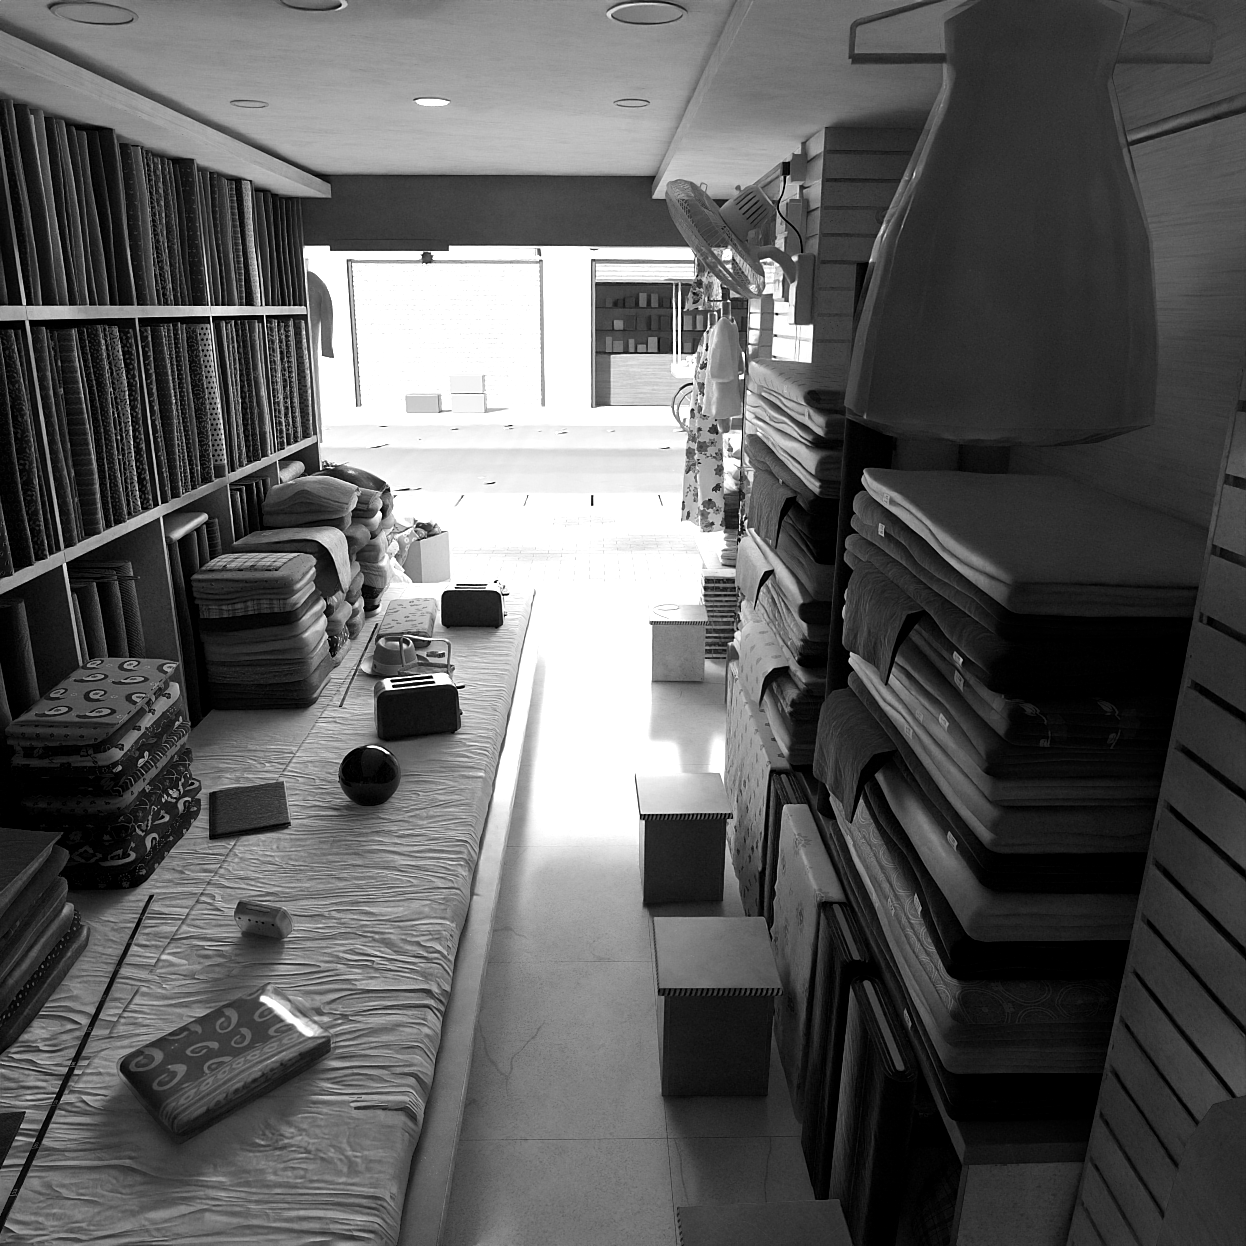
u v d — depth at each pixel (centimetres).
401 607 456.5
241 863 257.8
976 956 131.7
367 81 274.5
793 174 309.3
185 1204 158.2
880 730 171.7
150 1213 156.5
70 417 266.7
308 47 237.9
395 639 401.2
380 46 237.5
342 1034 196.9
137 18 210.6
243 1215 156.6
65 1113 175.9
